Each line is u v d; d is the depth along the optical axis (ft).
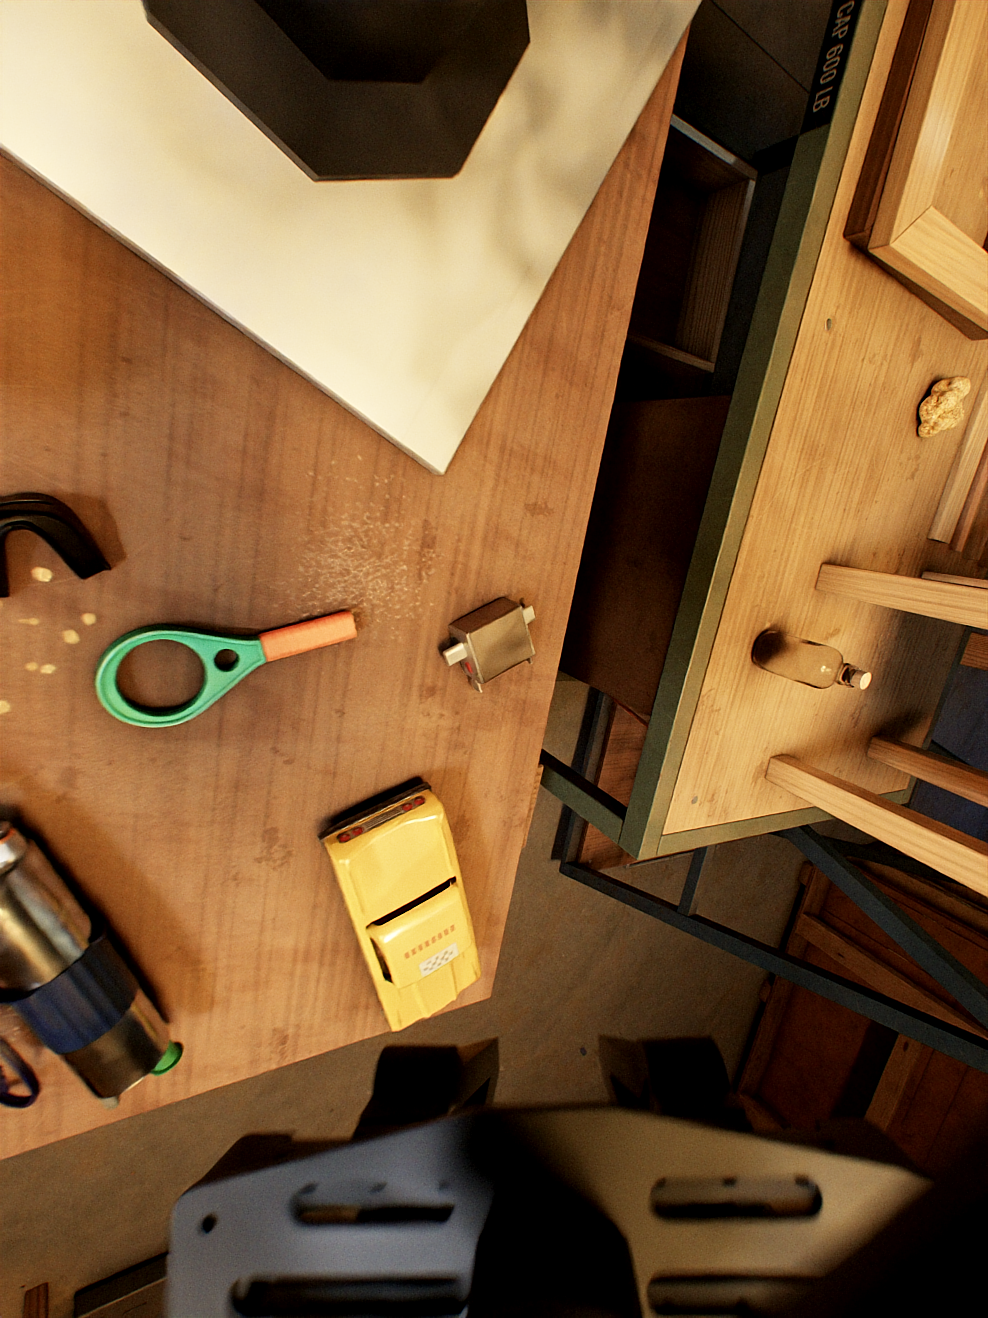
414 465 1.378
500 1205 0.394
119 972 1.232
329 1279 0.437
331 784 1.509
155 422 1.106
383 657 1.480
